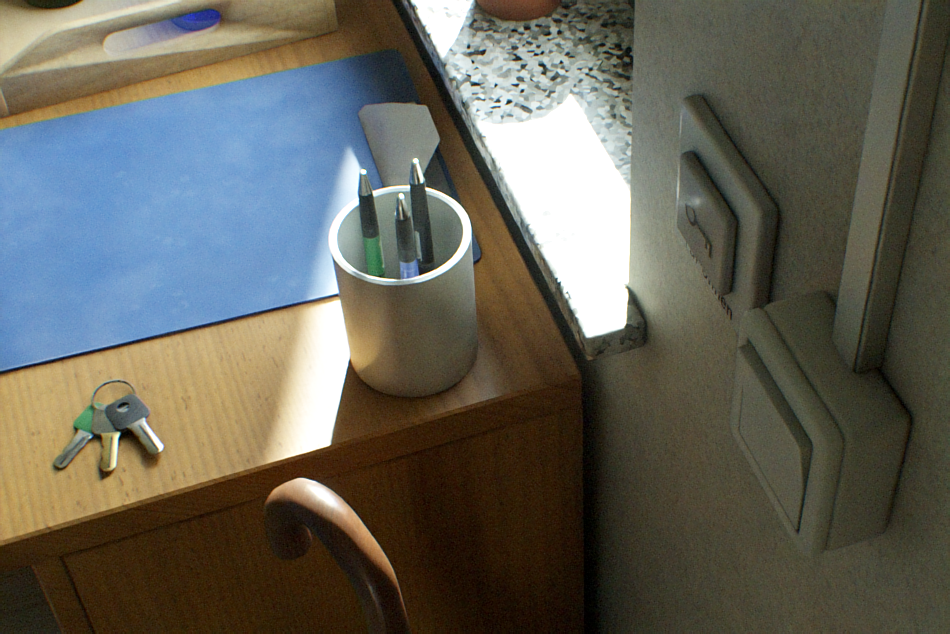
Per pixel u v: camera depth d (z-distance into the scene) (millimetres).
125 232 1061
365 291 900
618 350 872
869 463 587
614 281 884
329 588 1042
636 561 1041
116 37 1192
